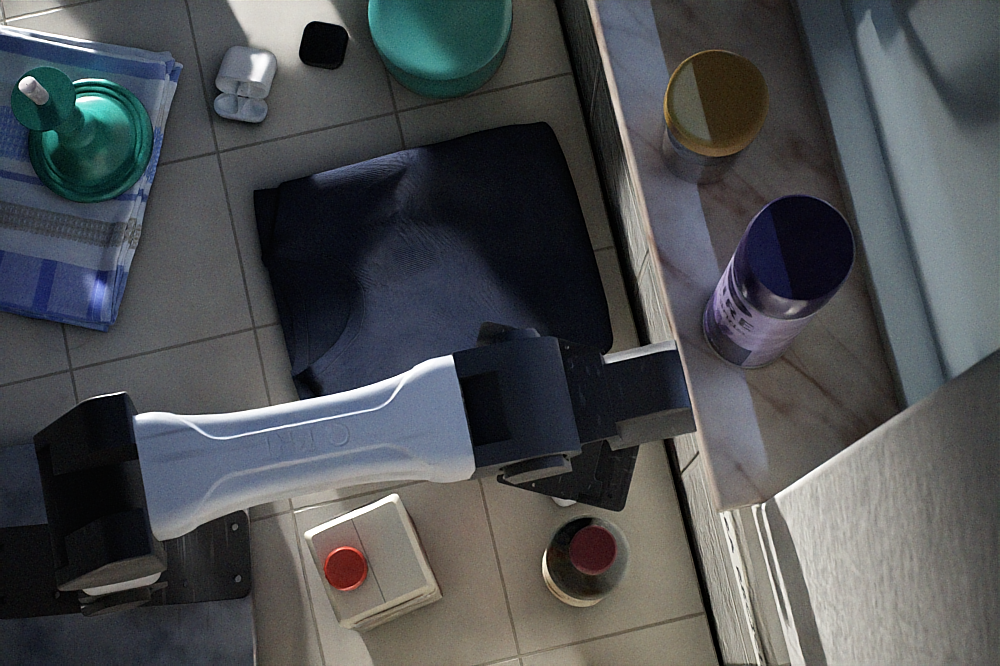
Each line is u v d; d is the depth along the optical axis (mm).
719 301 1075
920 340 1142
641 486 1467
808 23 1179
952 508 685
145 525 987
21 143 1507
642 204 1179
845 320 1163
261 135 1520
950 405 656
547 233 1489
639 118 1187
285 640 1446
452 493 1467
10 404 1481
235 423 1009
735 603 1293
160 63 1503
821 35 1178
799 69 1193
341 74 1529
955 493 676
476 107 1524
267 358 1487
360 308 1483
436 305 1480
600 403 1078
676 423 1096
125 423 997
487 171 1492
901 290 1148
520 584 1454
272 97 1526
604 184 1520
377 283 1486
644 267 1378
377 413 1016
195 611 1436
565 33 1558
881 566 829
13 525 1449
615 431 1074
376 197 1494
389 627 1448
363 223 1492
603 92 1388
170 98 1517
